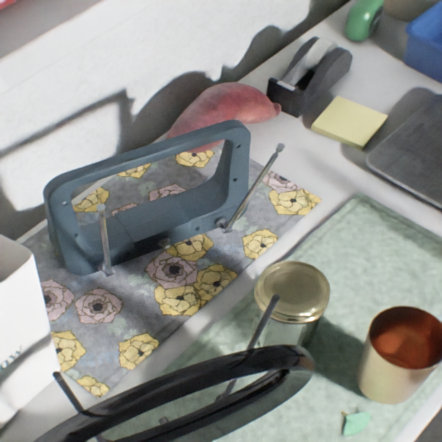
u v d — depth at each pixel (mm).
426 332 857
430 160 1103
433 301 982
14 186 996
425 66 1226
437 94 1219
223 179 1002
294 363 779
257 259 1011
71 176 866
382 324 860
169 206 1009
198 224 1010
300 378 819
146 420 867
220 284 980
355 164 1120
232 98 1077
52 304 949
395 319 859
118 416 708
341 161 1122
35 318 776
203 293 971
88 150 1075
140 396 716
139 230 983
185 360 914
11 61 549
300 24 1335
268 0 1204
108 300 957
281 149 839
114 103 1055
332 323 955
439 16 1260
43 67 578
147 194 1061
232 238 1024
